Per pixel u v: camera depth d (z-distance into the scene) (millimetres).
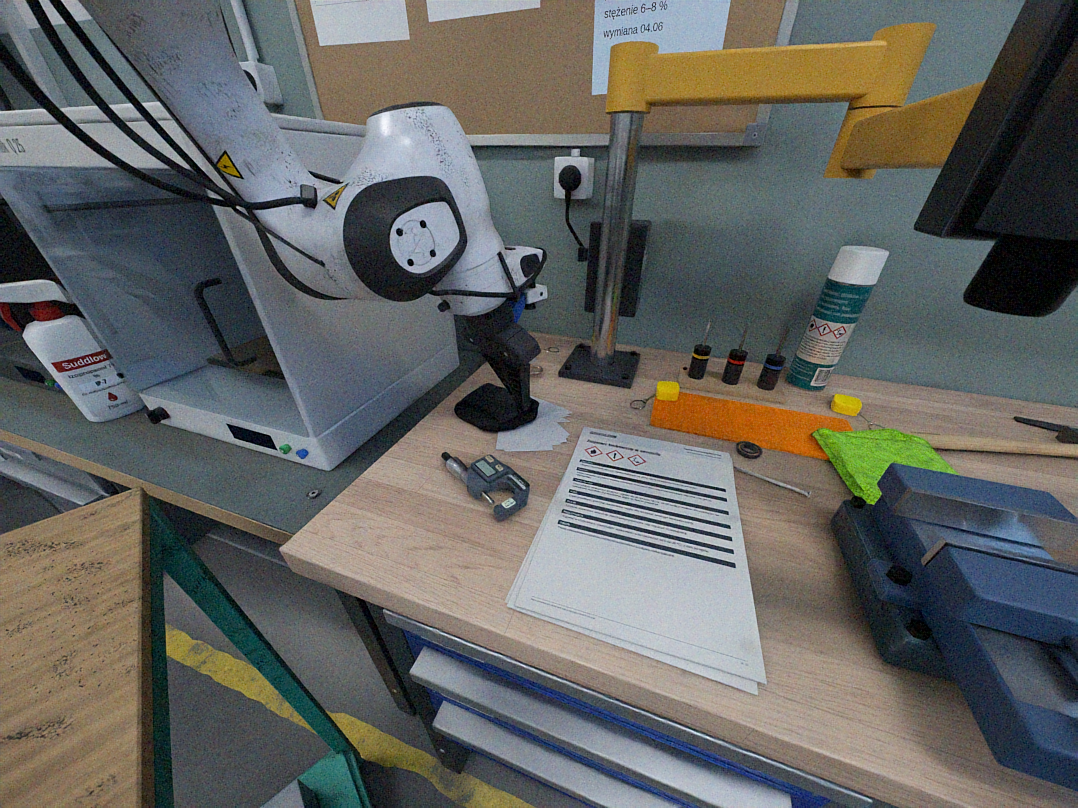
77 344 649
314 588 1281
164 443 660
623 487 466
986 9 474
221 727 960
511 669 357
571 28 603
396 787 872
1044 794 241
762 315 743
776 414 610
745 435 560
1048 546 308
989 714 231
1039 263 195
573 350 789
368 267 284
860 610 342
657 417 598
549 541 397
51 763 217
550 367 752
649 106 512
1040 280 197
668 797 494
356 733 954
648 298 797
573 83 639
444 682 458
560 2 591
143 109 256
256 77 776
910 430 584
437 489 464
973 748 260
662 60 474
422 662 477
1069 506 453
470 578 364
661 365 766
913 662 292
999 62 221
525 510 437
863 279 572
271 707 997
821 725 270
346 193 275
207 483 579
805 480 486
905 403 652
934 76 516
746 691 288
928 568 288
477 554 387
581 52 615
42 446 661
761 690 288
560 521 420
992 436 573
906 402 655
